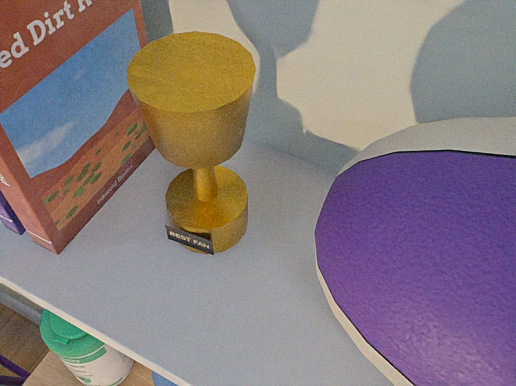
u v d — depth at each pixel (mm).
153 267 389
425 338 213
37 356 1644
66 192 374
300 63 382
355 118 394
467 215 206
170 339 353
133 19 367
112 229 411
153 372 735
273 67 398
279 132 449
